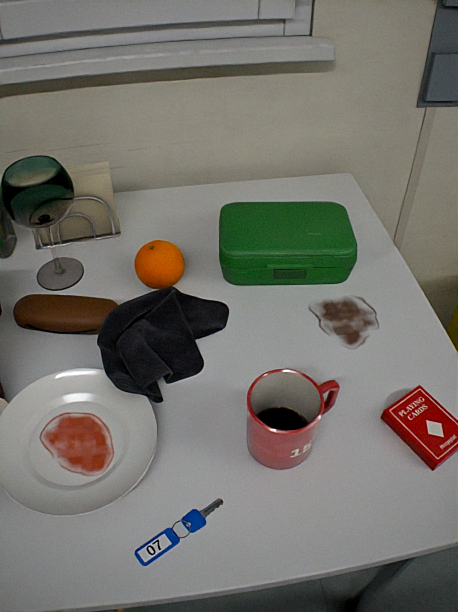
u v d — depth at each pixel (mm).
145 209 951
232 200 971
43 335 719
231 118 964
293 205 833
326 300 772
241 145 1005
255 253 751
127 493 542
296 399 587
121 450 578
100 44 838
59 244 869
